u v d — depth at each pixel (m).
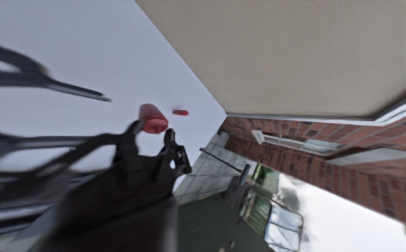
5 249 0.700
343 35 0.258
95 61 0.353
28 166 0.298
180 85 0.618
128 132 0.100
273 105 0.642
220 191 3.330
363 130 0.604
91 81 0.355
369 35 0.241
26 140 0.074
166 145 0.136
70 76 0.321
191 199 2.213
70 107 0.333
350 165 1.240
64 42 0.301
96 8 0.332
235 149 2.621
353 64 0.301
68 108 0.330
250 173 6.337
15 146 0.070
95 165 0.405
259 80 0.504
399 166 0.815
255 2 0.268
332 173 1.426
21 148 0.074
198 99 0.753
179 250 1.223
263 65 0.422
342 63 0.310
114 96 0.407
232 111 1.002
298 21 0.268
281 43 0.327
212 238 1.565
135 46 0.424
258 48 0.369
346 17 0.231
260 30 0.318
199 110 0.784
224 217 2.166
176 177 0.104
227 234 1.744
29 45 0.265
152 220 0.051
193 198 2.262
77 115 0.347
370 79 0.318
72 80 0.325
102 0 0.338
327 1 0.223
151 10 0.404
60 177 0.050
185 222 1.641
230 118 1.410
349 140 0.757
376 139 0.631
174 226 0.061
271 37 0.323
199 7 0.329
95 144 0.070
